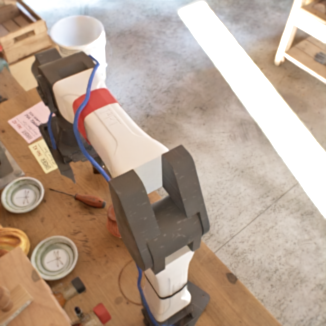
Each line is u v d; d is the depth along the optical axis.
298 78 2.486
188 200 0.402
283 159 2.092
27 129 1.011
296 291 1.666
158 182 0.427
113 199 0.386
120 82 2.433
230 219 1.868
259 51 2.643
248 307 0.752
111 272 0.788
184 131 2.199
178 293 0.541
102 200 0.863
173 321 0.617
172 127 2.215
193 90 2.401
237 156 2.099
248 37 2.735
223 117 2.269
